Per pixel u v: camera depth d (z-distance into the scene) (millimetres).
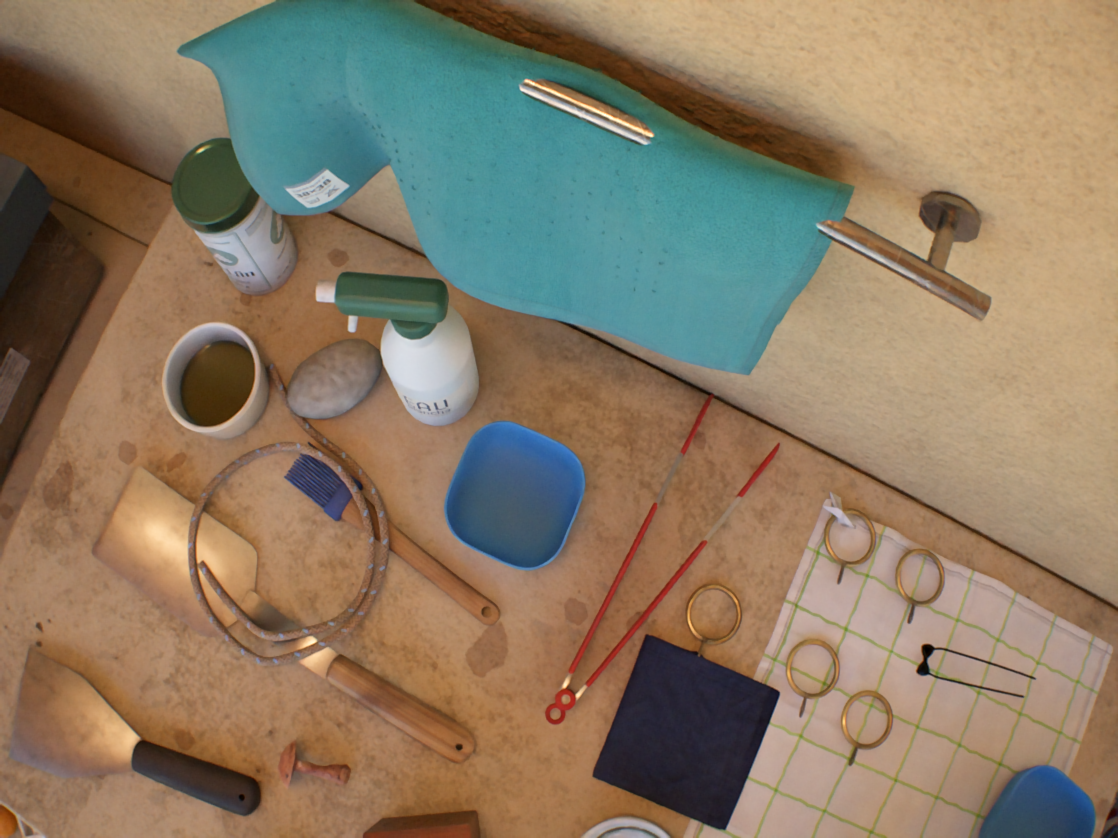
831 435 787
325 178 580
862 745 763
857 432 753
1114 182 353
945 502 792
